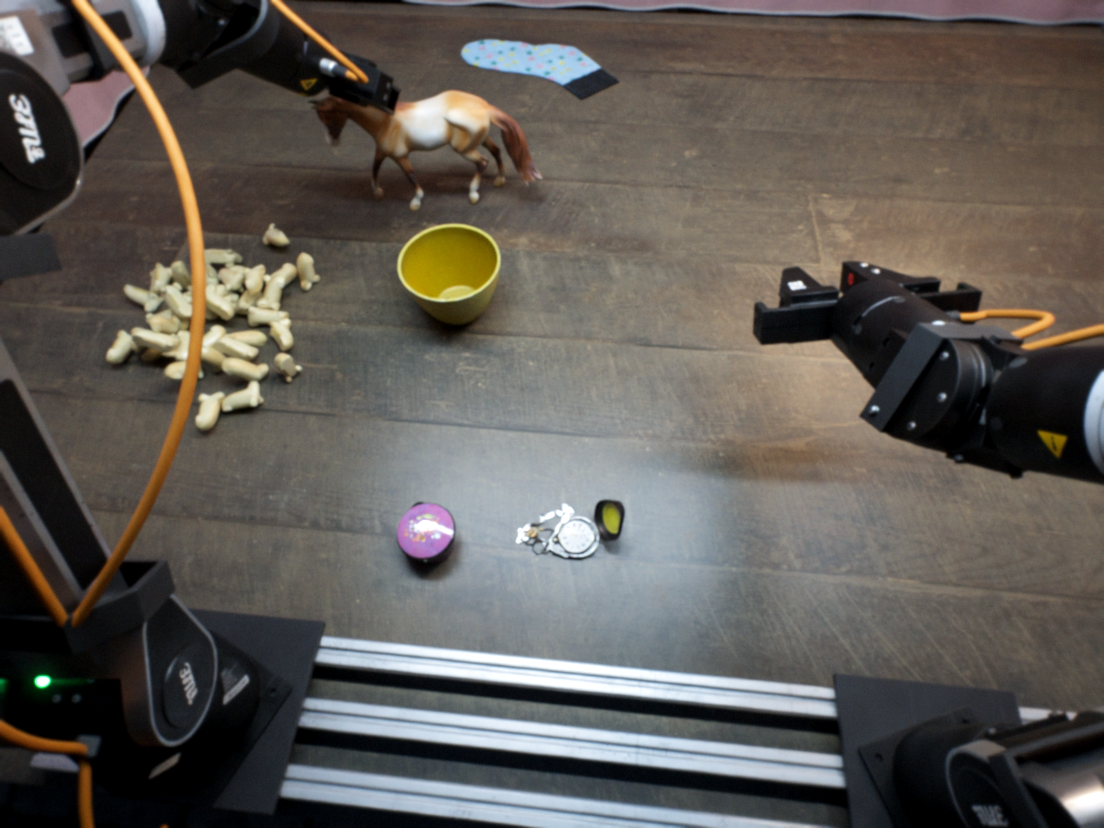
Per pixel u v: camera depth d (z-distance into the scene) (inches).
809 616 19.77
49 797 45.69
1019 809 11.23
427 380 24.48
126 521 21.82
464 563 20.84
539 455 22.76
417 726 17.84
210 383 24.61
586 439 23.05
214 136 32.18
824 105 32.44
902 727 17.26
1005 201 28.72
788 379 24.17
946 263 26.93
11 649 11.60
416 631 19.78
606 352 24.97
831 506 21.57
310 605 20.25
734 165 30.30
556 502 21.85
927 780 15.02
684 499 21.81
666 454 22.68
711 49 35.11
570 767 17.84
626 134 31.61
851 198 29.01
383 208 29.31
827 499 21.70
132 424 23.76
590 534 20.90
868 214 28.48
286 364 23.64
